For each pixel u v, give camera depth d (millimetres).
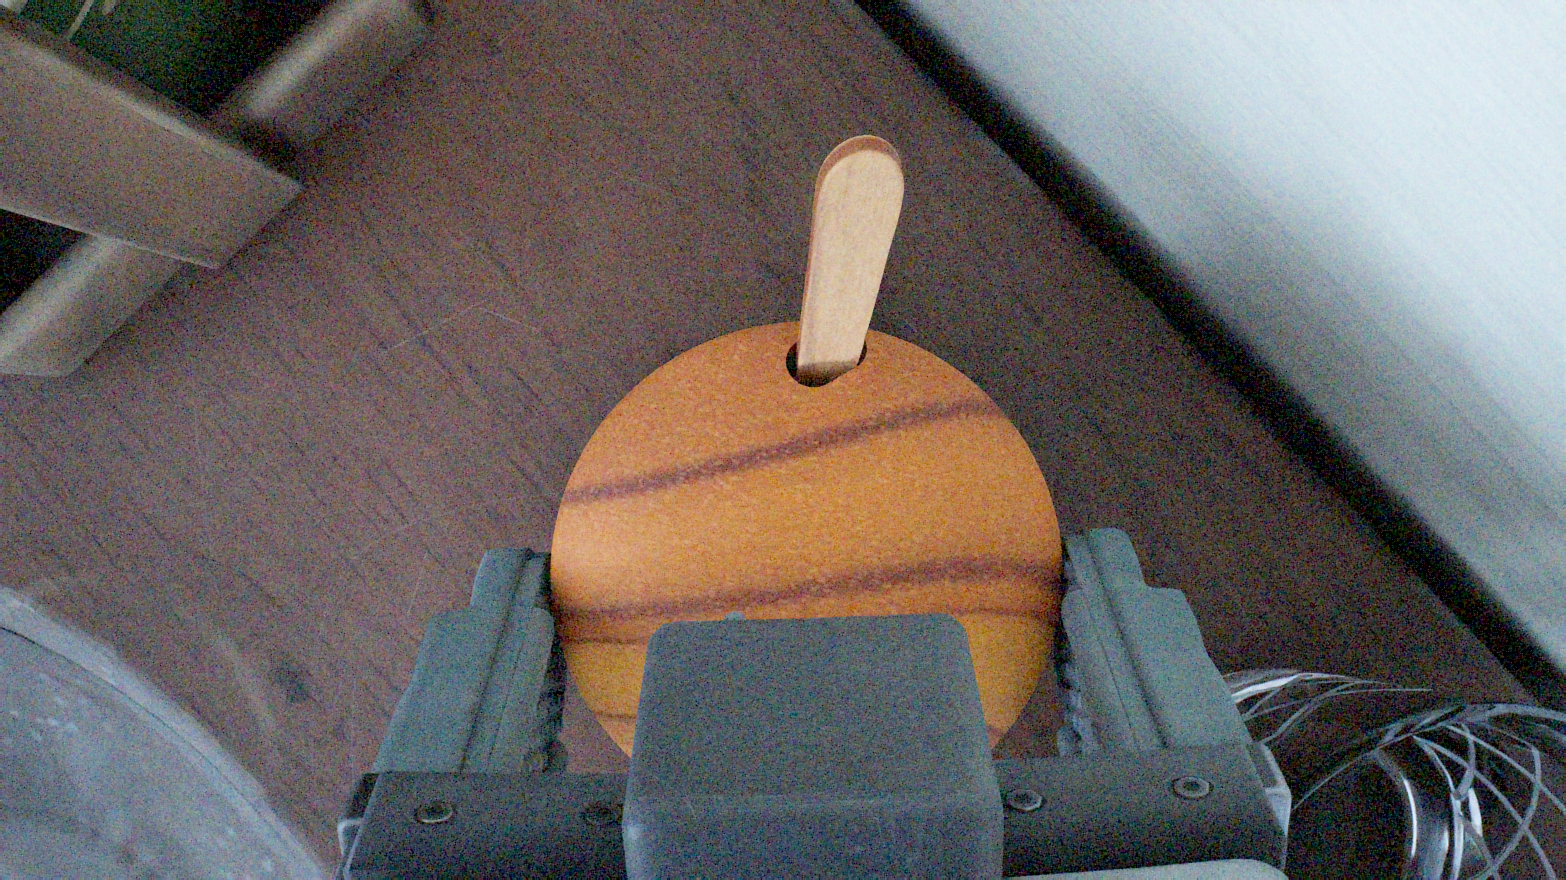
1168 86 288
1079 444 358
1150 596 231
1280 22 230
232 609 344
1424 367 289
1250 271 331
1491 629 391
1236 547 356
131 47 286
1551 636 351
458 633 225
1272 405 399
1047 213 366
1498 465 296
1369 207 255
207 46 320
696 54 367
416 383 353
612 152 363
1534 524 303
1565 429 255
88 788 336
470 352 355
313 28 318
